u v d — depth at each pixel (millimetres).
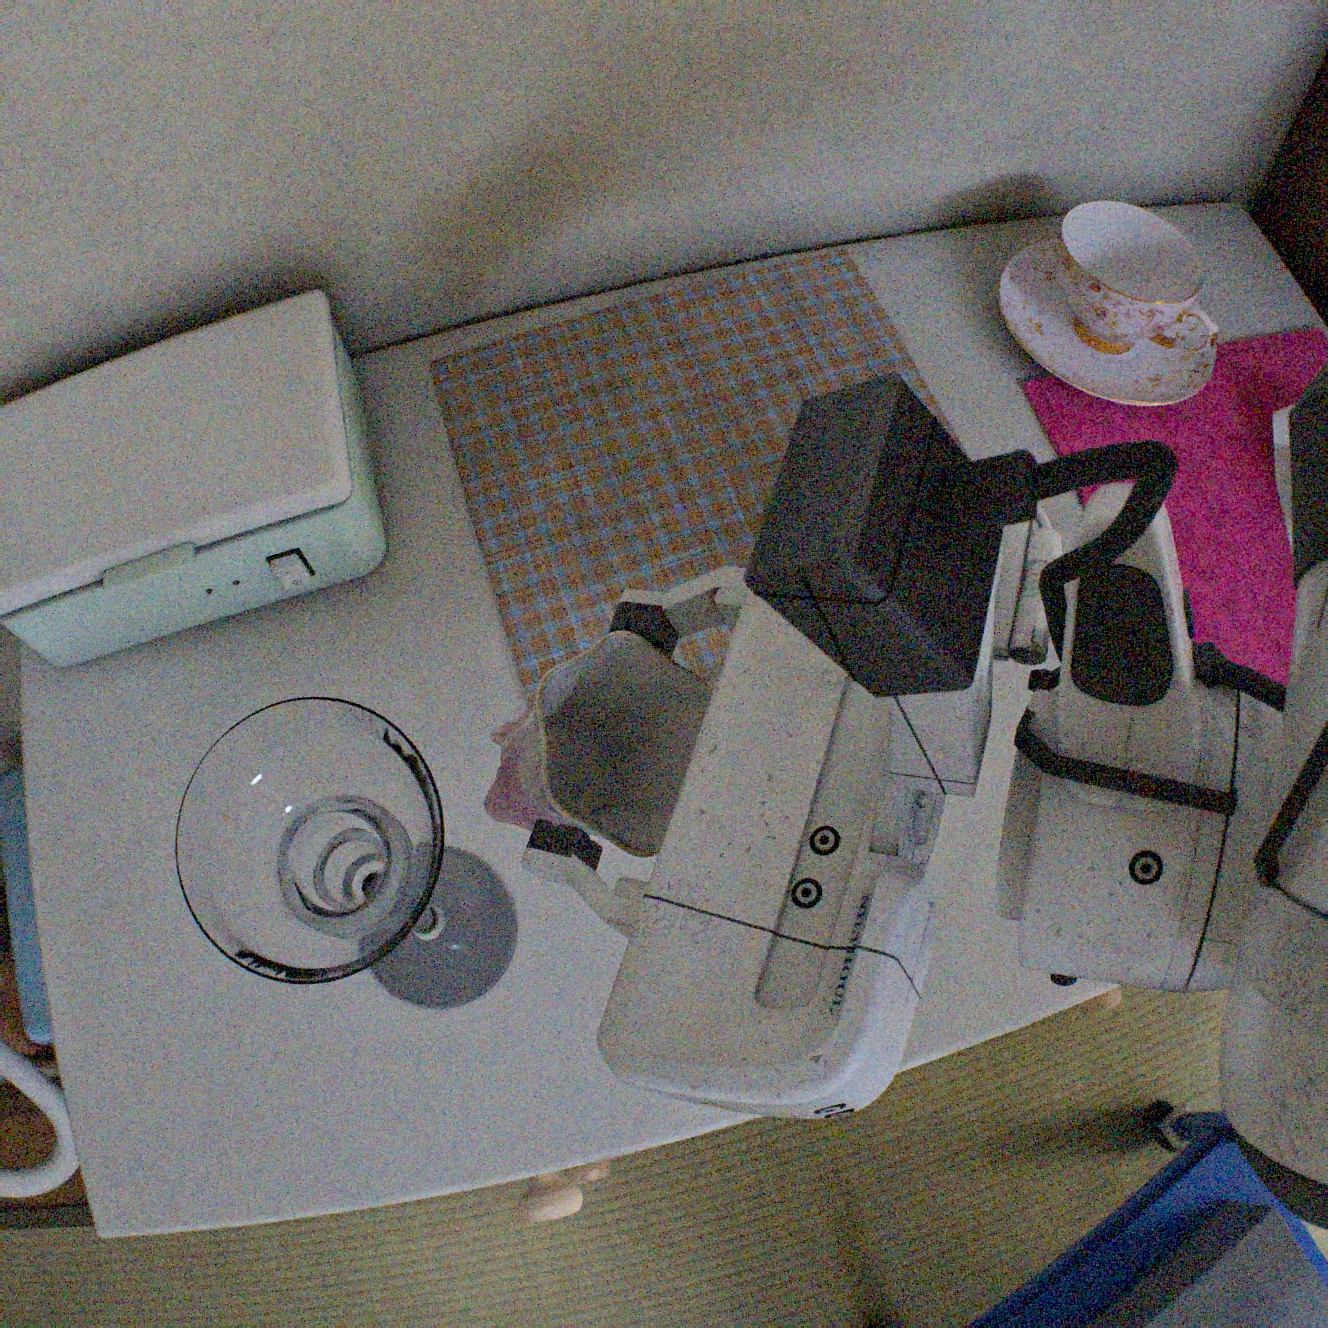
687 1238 1077
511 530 536
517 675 508
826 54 479
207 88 388
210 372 477
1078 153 587
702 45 456
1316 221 601
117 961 449
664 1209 1091
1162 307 502
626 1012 268
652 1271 1061
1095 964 244
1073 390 570
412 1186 415
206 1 346
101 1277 1017
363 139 450
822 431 185
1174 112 562
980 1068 1151
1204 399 571
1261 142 600
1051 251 598
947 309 596
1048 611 255
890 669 189
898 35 475
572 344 582
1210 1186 887
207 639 515
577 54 443
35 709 499
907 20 466
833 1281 1054
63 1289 1003
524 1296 1046
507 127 473
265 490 449
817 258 609
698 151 524
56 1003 439
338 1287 1040
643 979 271
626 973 274
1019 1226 1073
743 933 270
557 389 570
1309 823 153
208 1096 426
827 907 269
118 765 488
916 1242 1070
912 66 497
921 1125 1126
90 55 344
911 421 181
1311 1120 140
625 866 473
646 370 575
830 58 482
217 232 468
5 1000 949
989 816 481
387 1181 415
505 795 359
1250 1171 890
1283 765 168
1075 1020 1169
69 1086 423
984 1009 446
